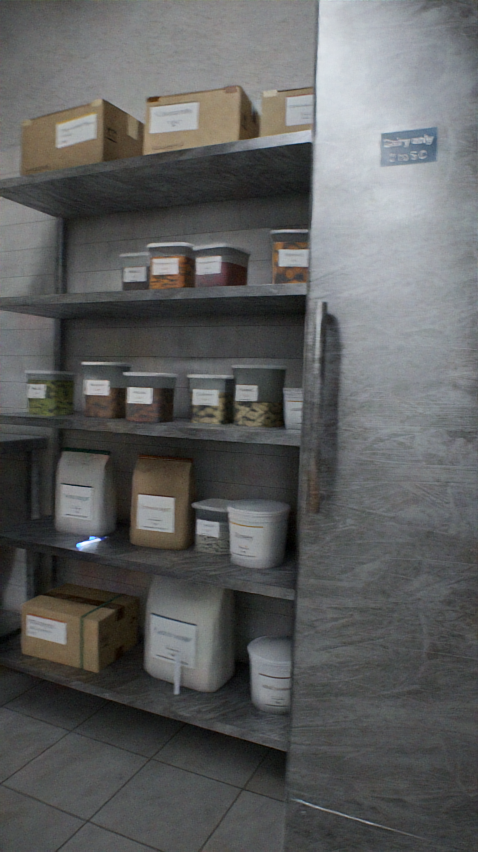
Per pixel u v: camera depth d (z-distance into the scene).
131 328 2.039
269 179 1.651
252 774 1.676
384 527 0.973
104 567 2.136
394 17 0.924
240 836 1.429
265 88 1.804
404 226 0.936
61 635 1.841
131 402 1.675
